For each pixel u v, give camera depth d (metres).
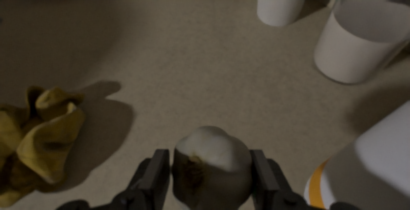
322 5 0.333
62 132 0.228
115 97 0.285
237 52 0.304
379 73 0.268
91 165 0.244
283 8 0.292
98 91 0.292
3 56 0.340
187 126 0.257
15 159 0.221
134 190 0.089
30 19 0.378
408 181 0.078
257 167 0.106
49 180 0.218
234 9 0.346
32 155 0.207
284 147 0.235
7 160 0.234
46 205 0.228
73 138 0.241
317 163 0.225
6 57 0.339
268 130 0.246
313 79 0.272
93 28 0.353
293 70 0.281
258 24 0.326
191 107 0.268
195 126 0.256
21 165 0.219
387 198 0.089
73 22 0.365
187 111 0.266
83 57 0.324
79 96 0.264
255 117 0.255
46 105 0.250
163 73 0.297
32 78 0.313
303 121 0.247
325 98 0.259
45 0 0.401
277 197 0.085
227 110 0.262
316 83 0.269
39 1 0.401
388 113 0.243
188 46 0.317
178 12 0.354
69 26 0.361
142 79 0.295
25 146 0.209
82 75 0.308
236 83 0.279
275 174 0.108
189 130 0.254
